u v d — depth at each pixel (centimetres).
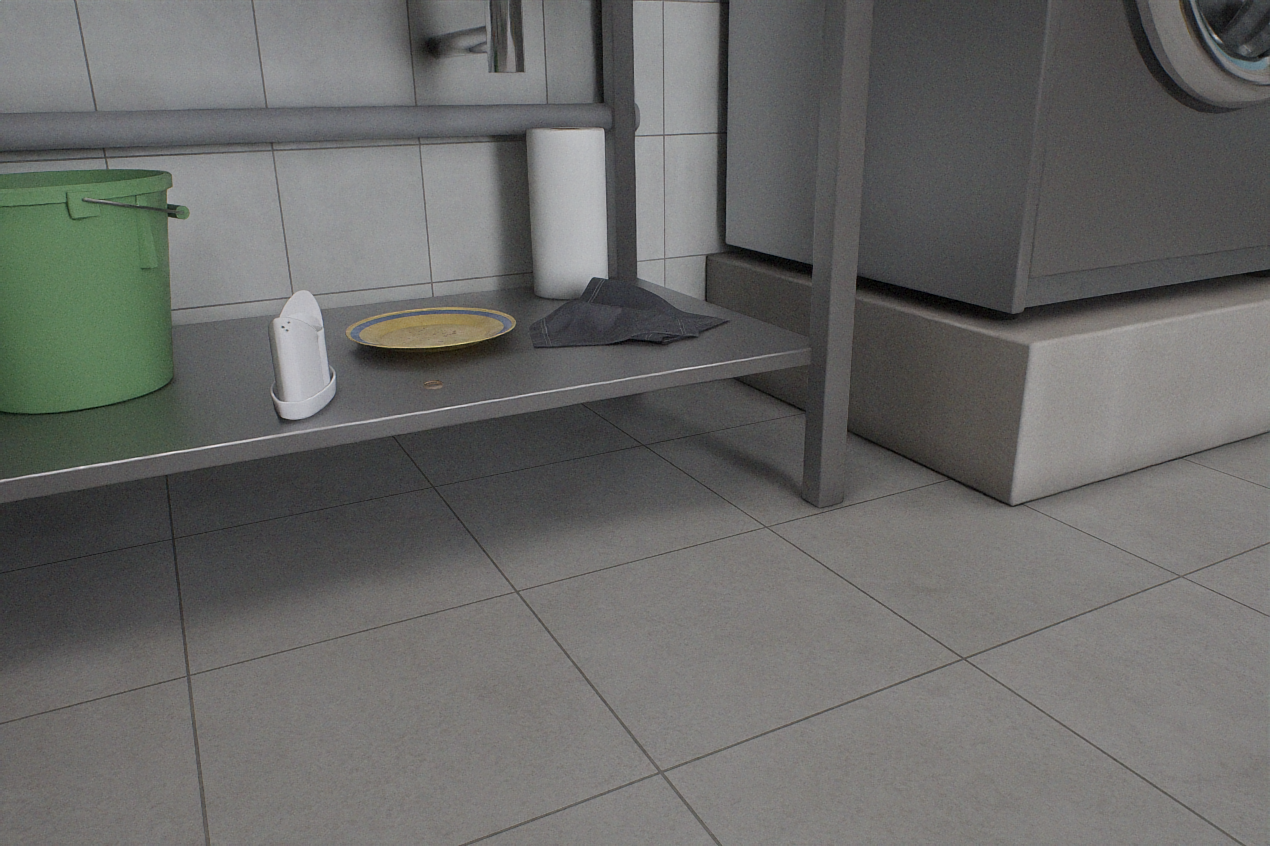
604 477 120.6
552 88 140.7
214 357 106.1
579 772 68.3
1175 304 120.8
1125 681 77.8
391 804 65.4
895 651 82.5
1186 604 89.1
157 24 115.1
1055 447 110.5
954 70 109.1
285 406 83.7
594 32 141.1
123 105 116.0
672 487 117.3
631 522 107.9
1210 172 116.9
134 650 84.1
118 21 113.2
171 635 86.4
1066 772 67.5
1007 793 65.6
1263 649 81.8
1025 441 107.6
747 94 146.2
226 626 87.8
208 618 89.1
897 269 123.2
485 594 92.8
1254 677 77.9
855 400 132.4
